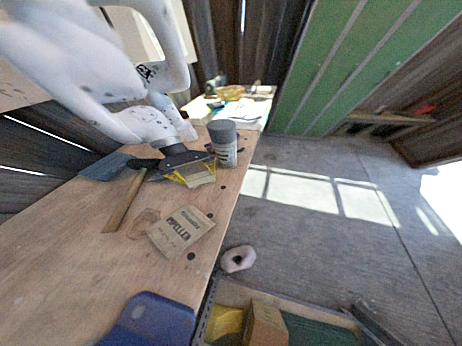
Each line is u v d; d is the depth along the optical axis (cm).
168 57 23.2
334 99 114.2
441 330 60.5
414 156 138.2
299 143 169.8
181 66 25.0
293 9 90.6
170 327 16.2
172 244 19.4
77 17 10.3
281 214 103.1
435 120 121.3
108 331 17.0
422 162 127.9
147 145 47.7
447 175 123.4
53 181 38.8
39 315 18.2
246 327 56.6
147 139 21.2
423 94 124.7
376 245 85.6
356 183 121.2
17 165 32.0
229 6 90.0
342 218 98.9
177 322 16.5
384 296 69.0
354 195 112.4
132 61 41.9
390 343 58.6
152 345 14.9
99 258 22.9
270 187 122.1
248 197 115.4
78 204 30.9
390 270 76.4
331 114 129.5
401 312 64.9
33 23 9.8
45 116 29.6
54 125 31.3
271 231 94.4
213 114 65.0
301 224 97.0
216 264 81.9
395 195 110.8
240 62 129.4
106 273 21.3
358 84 99.1
